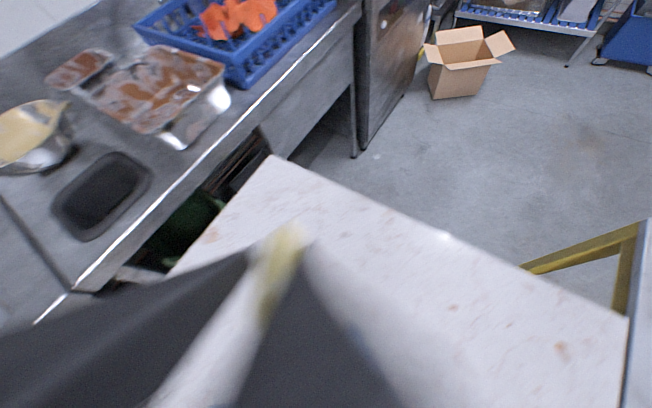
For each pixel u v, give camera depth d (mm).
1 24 671
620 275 411
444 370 322
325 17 823
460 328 341
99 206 667
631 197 1271
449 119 1683
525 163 1447
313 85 859
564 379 301
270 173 518
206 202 1067
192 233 1265
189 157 603
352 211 449
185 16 884
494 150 1518
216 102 622
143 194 565
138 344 54
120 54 852
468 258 382
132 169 600
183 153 613
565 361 309
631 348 338
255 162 1569
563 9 1622
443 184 1458
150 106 725
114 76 645
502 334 331
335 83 975
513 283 358
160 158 616
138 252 1337
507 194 1373
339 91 1030
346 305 57
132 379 52
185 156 607
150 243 793
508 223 1298
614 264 1141
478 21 2151
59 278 501
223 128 635
